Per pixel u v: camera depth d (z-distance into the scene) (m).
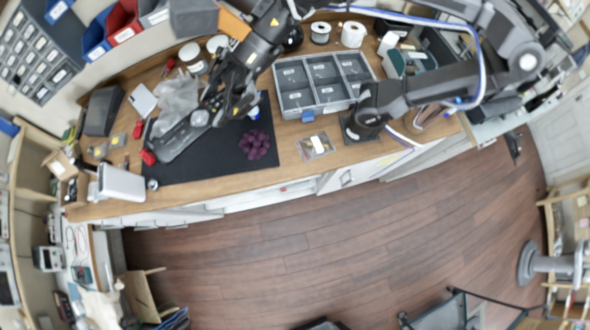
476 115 0.460
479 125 0.494
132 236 1.197
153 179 0.431
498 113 0.428
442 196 1.285
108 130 0.489
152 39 0.498
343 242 1.211
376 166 0.698
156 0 0.363
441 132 0.485
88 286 0.414
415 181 1.332
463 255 1.113
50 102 0.422
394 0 0.577
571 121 0.741
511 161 1.354
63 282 0.405
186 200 0.434
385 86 0.328
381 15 0.168
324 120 0.498
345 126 0.478
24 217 0.326
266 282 1.128
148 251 1.166
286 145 0.477
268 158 0.464
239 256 1.186
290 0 0.172
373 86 0.349
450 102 0.253
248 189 0.446
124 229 1.212
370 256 1.172
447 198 1.277
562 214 0.831
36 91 0.268
